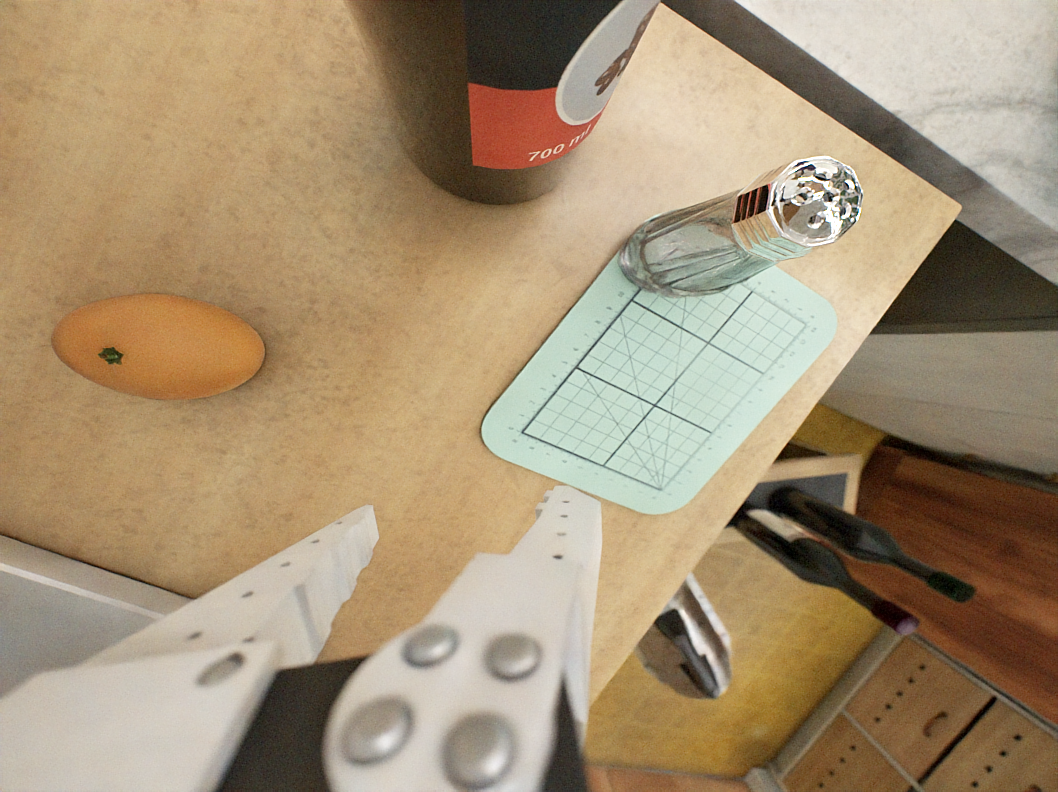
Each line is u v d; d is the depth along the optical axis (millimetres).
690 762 1596
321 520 184
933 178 212
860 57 176
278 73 141
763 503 746
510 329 178
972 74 187
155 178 143
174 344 117
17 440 155
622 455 200
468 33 72
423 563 198
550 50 76
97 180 140
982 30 182
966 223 236
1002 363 446
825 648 1573
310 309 162
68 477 161
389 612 201
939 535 1115
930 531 1137
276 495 177
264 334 161
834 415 1306
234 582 72
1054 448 720
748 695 1561
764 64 184
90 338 110
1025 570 939
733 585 1408
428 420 181
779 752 1680
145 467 165
